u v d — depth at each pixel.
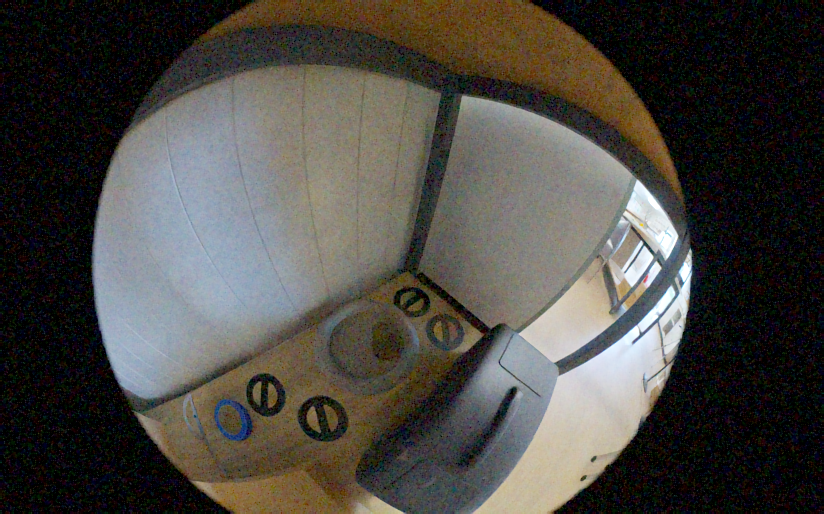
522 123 0.249
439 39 0.096
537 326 0.675
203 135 0.099
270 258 0.298
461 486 0.094
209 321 0.242
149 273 0.101
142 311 0.088
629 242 0.899
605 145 0.093
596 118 0.078
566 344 0.587
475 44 0.085
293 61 0.090
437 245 0.628
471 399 0.206
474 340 0.464
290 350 0.385
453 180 0.468
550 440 0.255
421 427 0.181
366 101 0.227
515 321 0.484
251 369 0.319
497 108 0.269
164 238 0.116
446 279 0.663
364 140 0.283
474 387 0.220
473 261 0.537
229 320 0.284
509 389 0.212
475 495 0.073
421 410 0.260
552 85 0.092
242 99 0.107
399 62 0.154
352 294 0.577
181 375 0.188
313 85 0.158
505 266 0.454
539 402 0.183
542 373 0.223
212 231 0.186
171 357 0.160
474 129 0.344
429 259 0.690
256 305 0.326
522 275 0.419
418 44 0.121
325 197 0.310
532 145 0.261
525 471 0.185
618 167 0.113
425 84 0.210
